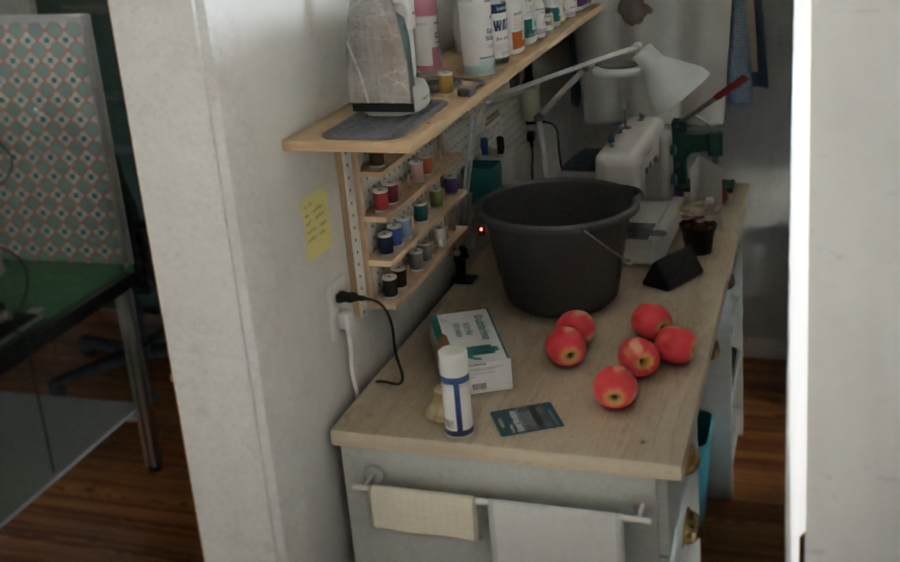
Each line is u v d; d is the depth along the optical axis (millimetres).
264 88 1675
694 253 2443
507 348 2133
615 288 2282
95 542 2947
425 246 2178
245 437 1677
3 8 4238
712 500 2964
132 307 3145
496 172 2485
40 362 4080
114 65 4174
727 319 2806
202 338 1644
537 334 2187
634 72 2661
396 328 2203
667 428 1804
